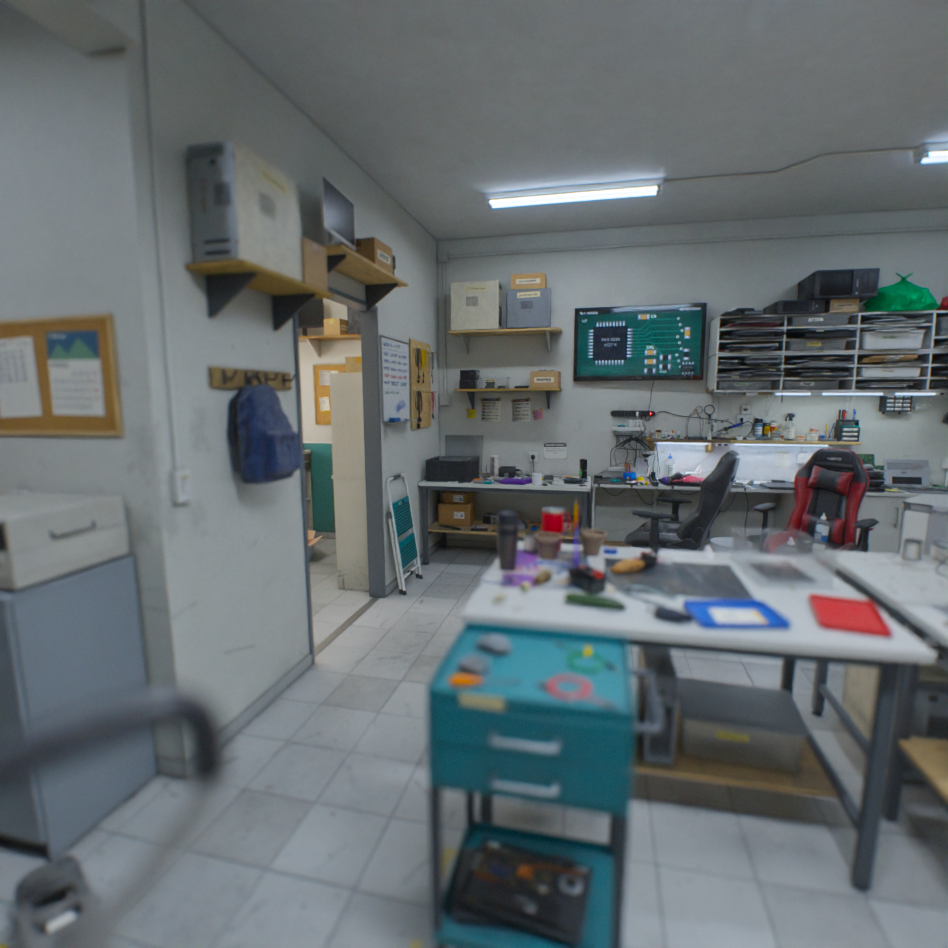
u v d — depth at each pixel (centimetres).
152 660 204.5
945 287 416.4
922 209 412.6
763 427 457.9
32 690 162.1
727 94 259.2
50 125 182.0
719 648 157.3
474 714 120.9
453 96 262.0
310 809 192.8
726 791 200.3
